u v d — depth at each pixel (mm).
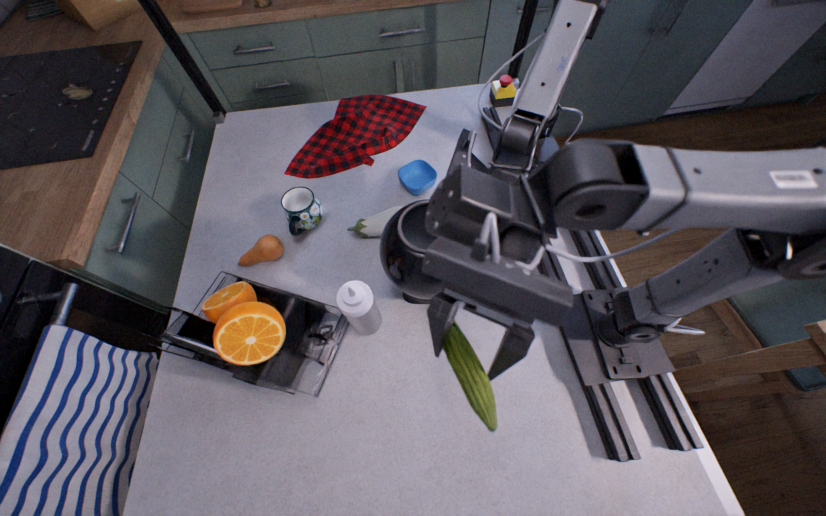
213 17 1146
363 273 770
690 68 1740
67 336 589
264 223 850
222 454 594
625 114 1951
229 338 446
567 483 560
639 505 542
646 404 617
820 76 1971
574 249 788
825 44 1764
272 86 1371
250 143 1002
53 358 559
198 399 641
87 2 1069
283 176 931
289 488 566
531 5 901
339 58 1361
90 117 881
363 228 780
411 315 716
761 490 1174
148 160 972
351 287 566
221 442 603
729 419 1288
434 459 582
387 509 548
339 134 1009
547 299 234
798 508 1147
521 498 551
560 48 479
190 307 738
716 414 1298
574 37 472
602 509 541
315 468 580
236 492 565
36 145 831
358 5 1192
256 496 561
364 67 1413
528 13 917
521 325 314
